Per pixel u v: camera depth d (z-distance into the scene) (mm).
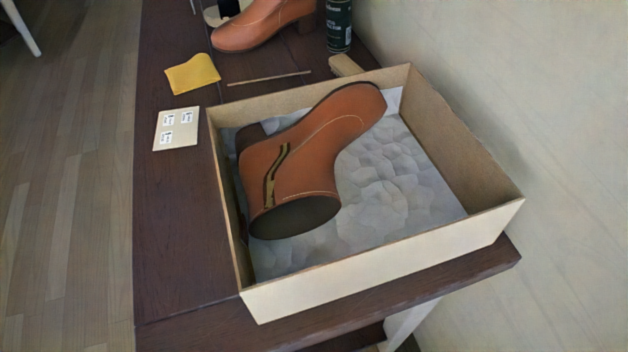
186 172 555
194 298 426
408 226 476
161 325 405
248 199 454
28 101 1900
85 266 1242
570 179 378
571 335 423
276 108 524
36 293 1172
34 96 1927
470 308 680
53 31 2441
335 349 872
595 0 290
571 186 378
